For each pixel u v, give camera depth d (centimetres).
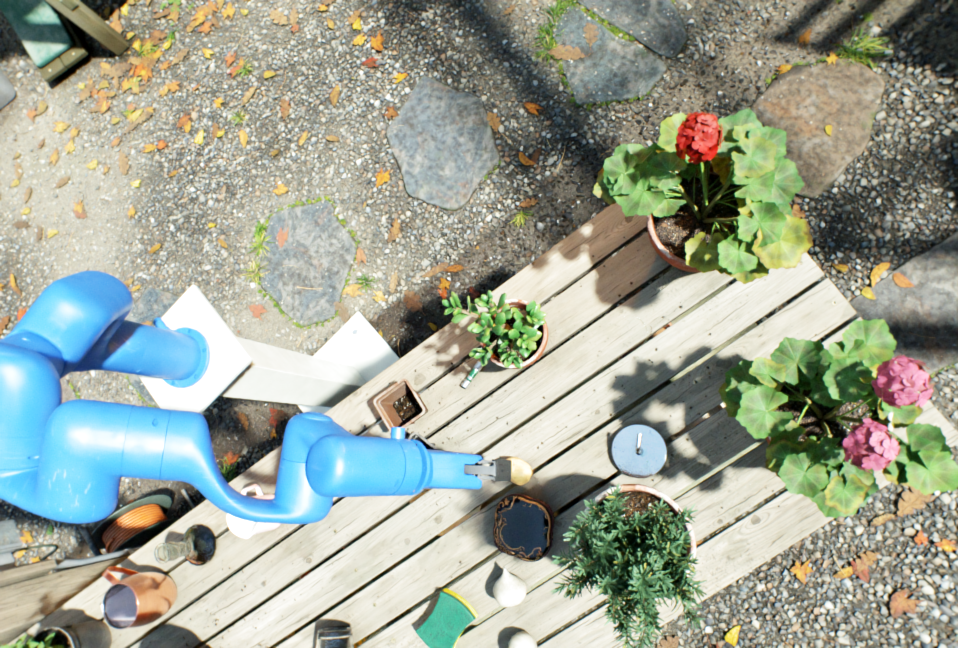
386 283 200.1
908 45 168.6
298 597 108.2
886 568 154.6
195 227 222.0
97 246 232.9
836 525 158.8
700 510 93.2
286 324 207.2
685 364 96.3
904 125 166.0
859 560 155.5
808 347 69.1
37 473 71.4
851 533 157.5
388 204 203.2
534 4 198.1
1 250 245.5
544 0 197.6
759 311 94.5
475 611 99.8
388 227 202.1
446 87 202.1
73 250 235.5
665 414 96.2
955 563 151.2
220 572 112.7
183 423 70.5
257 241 213.5
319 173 211.6
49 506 66.2
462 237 195.4
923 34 167.8
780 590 160.2
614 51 188.8
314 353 202.9
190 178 225.4
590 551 70.9
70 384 227.9
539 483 99.8
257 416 205.8
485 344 95.3
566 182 188.0
